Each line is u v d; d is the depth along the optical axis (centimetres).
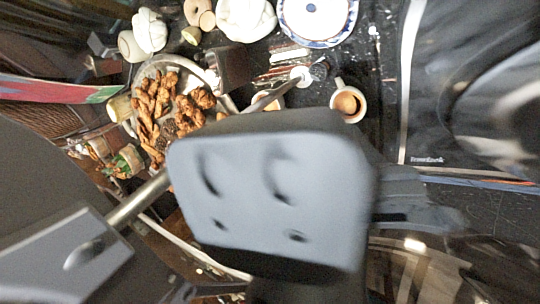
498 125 16.2
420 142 26.6
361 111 30.0
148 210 240.7
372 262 190.5
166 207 270.1
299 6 21.9
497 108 16.4
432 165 27.2
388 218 9.7
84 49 75.2
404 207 8.7
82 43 72.9
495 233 38.2
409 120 26.0
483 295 130.1
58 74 111.4
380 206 9.2
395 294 201.3
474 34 19.1
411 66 22.2
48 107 104.7
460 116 19.4
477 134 17.8
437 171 27.6
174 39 46.2
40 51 95.1
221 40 40.3
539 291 125.2
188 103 43.2
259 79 41.6
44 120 101.9
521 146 15.2
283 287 6.9
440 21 19.3
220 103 44.8
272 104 38.5
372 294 154.9
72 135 145.8
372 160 11.8
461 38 19.4
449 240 130.0
